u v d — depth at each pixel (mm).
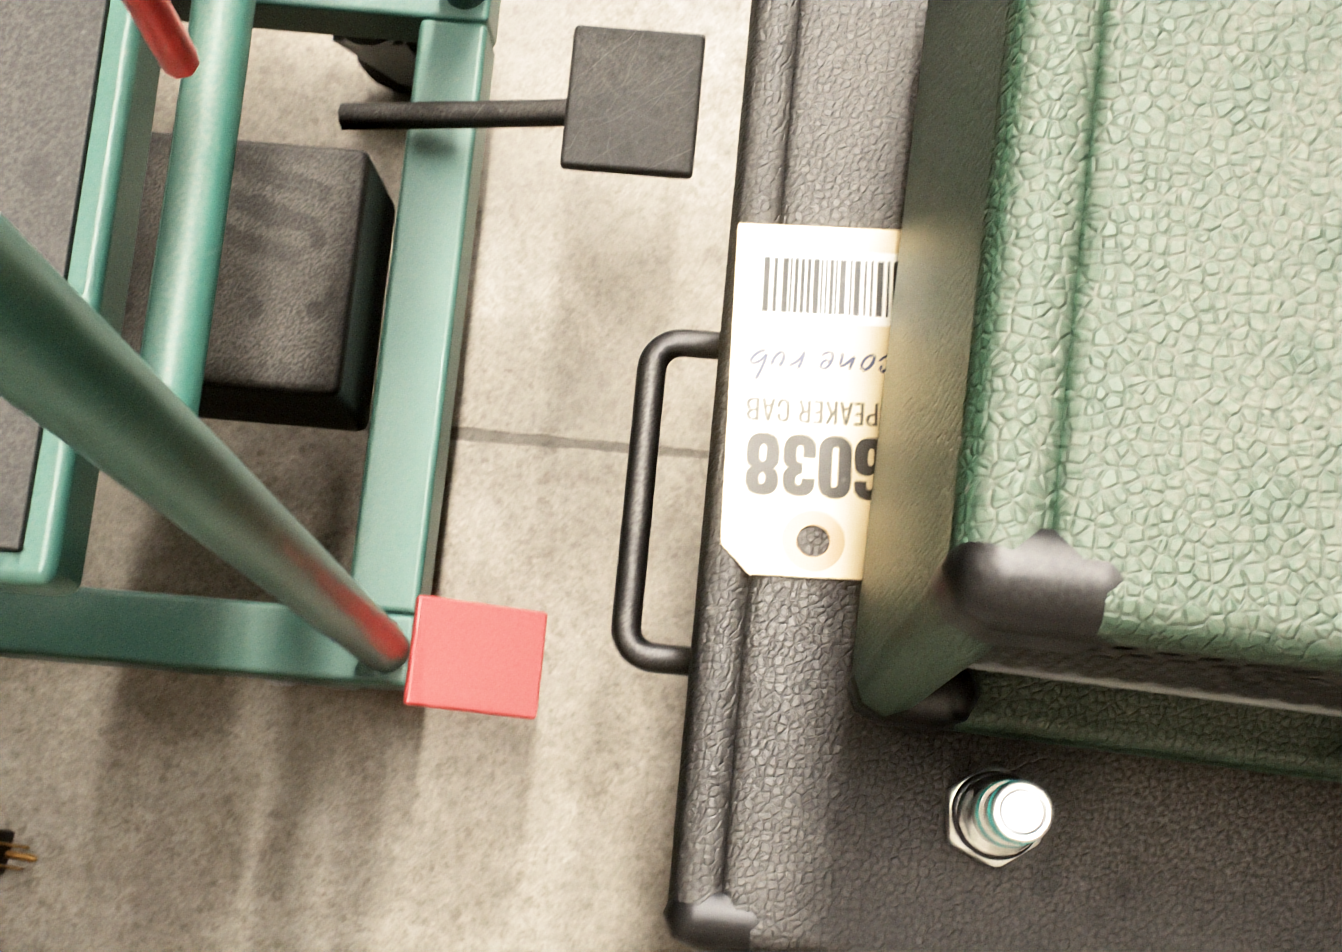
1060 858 532
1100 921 529
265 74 1231
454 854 1127
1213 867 531
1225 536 298
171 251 504
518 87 1224
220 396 1001
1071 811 535
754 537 552
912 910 530
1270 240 307
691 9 1232
